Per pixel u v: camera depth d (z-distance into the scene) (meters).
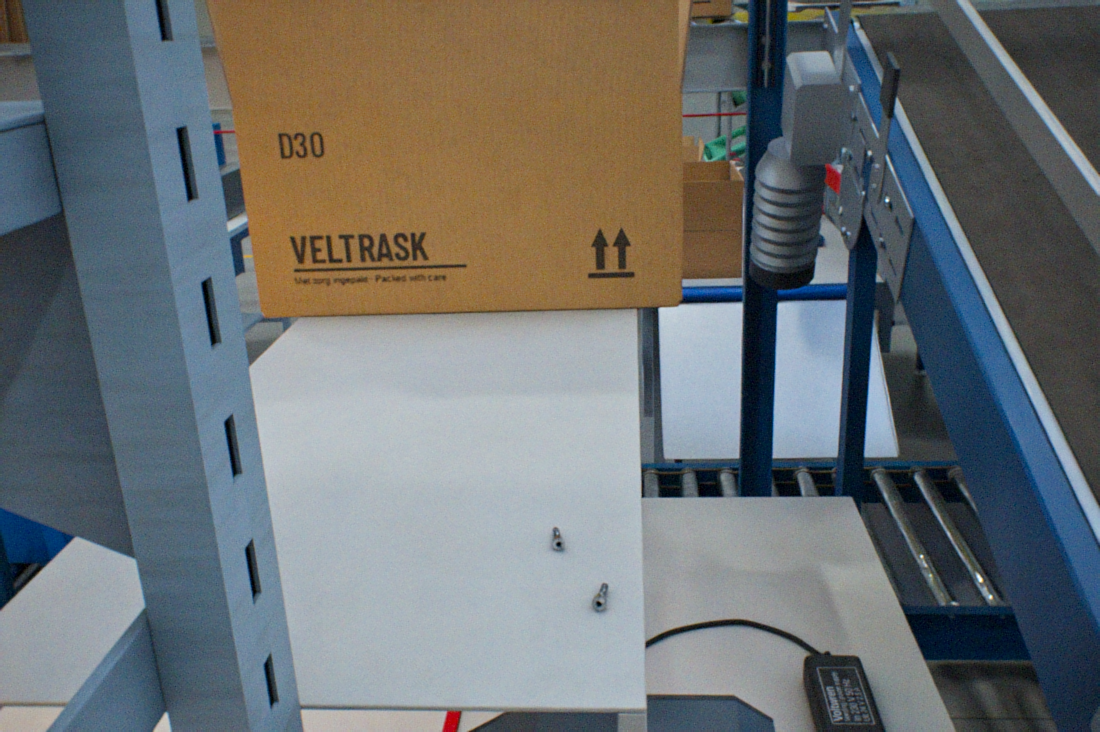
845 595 1.163
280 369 0.844
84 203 0.313
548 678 0.445
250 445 0.383
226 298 0.363
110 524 0.379
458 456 0.667
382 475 0.645
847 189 1.483
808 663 0.998
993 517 0.918
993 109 1.338
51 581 0.540
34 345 0.356
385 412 0.745
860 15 1.626
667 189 0.924
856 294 1.486
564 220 0.938
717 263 3.218
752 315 1.894
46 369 0.359
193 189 0.340
